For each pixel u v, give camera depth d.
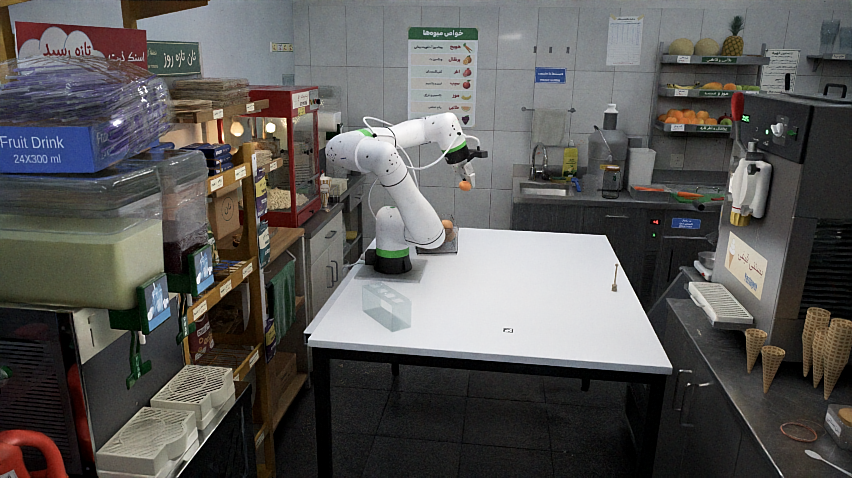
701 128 3.721
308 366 3.192
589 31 3.919
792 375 1.669
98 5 2.162
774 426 1.435
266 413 2.420
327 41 4.142
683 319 2.018
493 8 3.953
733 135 1.964
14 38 1.559
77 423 1.225
